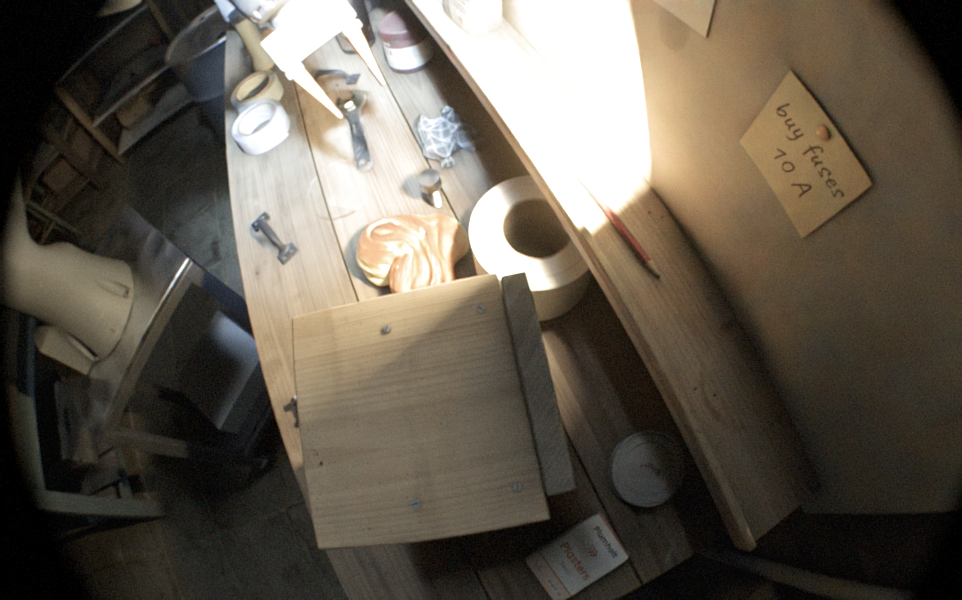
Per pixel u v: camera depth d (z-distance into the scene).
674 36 0.252
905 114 0.121
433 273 0.577
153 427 1.439
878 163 0.152
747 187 0.266
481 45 0.470
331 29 0.434
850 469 0.247
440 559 0.496
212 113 1.449
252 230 0.666
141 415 1.457
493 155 0.685
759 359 0.333
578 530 0.479
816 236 0.221
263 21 0.399
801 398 0.292
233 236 1.711
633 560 0.483
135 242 0.754
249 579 1.241
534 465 0.292
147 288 0.710
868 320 0.199
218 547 1.279
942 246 0.129
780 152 0.218
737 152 0.259
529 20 0.435
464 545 0.501
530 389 0.277
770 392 0.323
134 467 1.378
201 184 1.838
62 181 1.743
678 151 0.324
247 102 0.722
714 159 0.287
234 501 1.341
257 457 1.276
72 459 1.001
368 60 0.491
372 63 0.496
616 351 0.573
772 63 0.187
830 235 0.209
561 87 0.439
